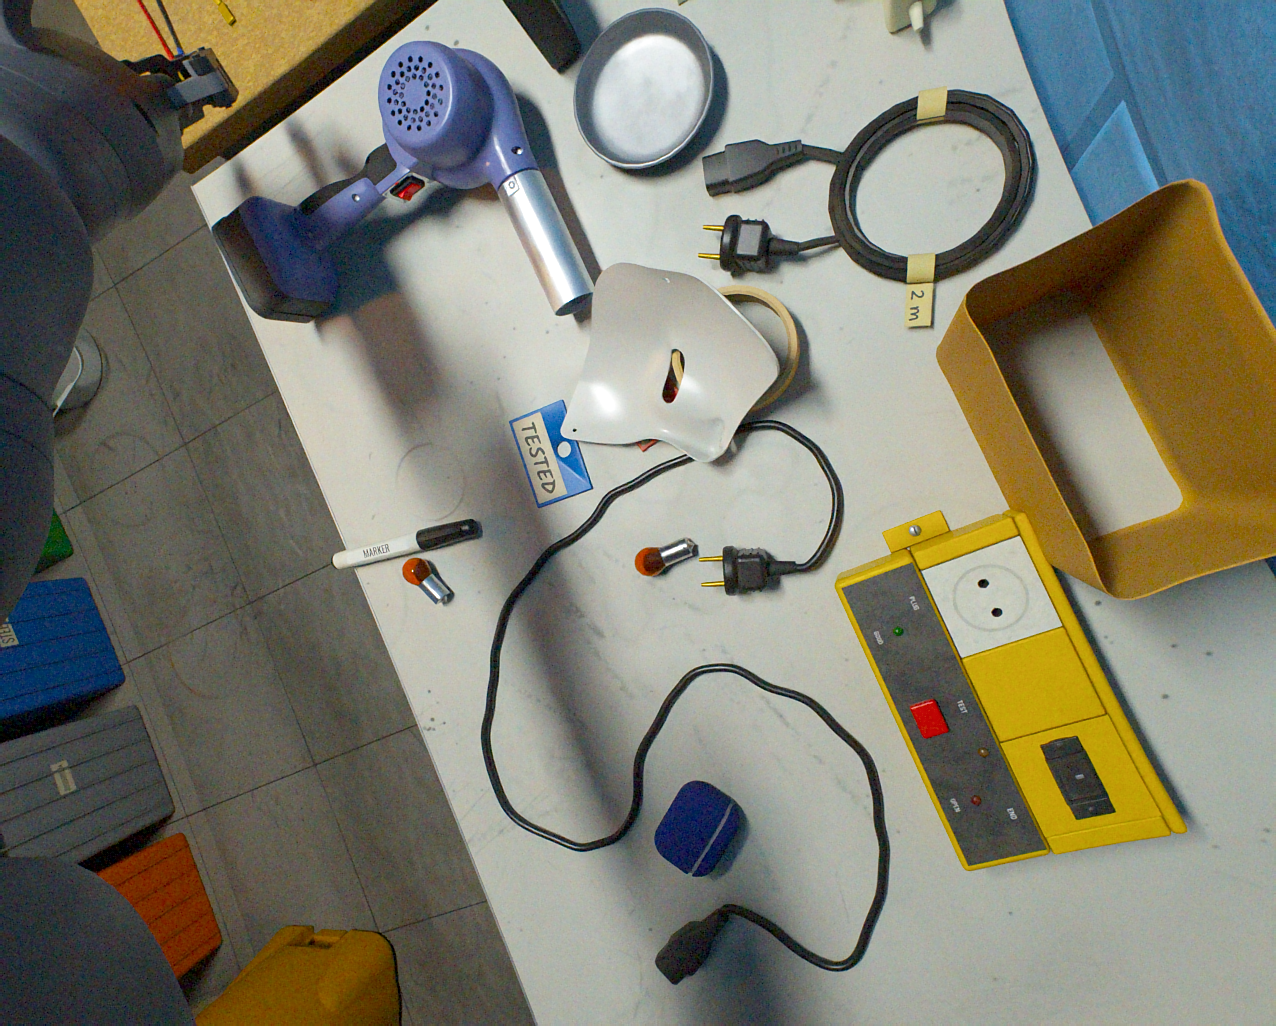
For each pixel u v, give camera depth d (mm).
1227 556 351
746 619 572
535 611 625
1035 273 392
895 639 493
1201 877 499
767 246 523
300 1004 1545
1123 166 430
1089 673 462
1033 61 492
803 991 581
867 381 533
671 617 590
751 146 526
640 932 618
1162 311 398
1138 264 402
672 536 584
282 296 600
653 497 587
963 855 491
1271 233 350
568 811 630
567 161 587
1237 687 484
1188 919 504
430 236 627
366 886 1745
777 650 566
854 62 521
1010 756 478
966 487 519
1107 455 493
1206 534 403
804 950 574
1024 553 466
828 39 525
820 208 534
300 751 1774
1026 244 498
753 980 592
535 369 608
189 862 1877
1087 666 462
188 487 1813
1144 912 510
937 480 524
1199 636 487
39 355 318
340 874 1765
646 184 570
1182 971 508
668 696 589
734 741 582
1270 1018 500
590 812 624
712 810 565
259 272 597
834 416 541
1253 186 349
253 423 1742
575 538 603
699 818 568
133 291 1812
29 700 1721
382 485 660
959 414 517
